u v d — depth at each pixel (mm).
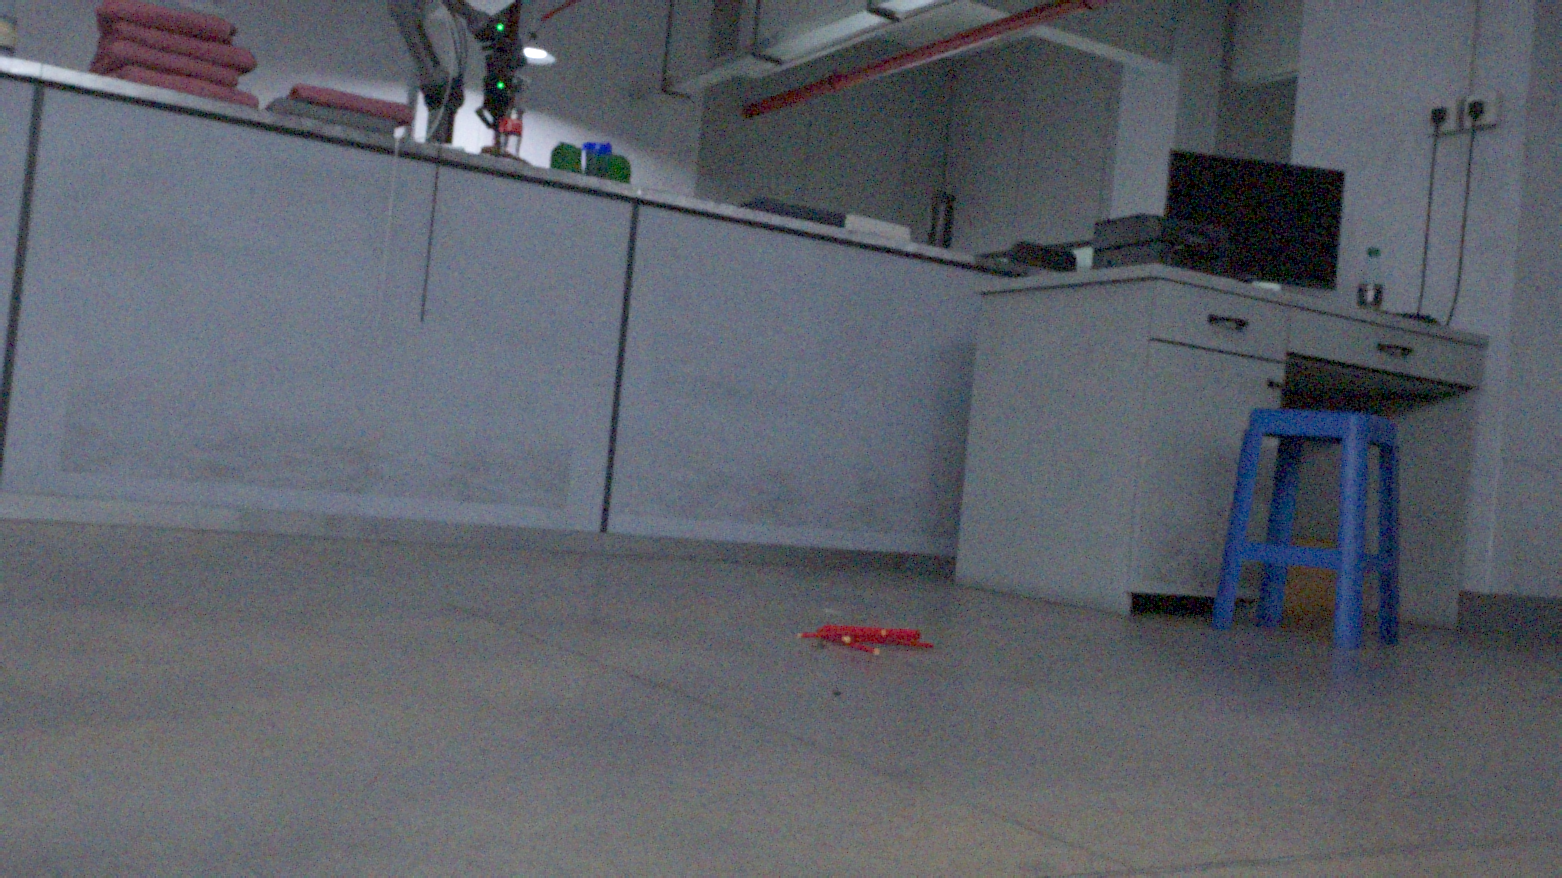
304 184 3187
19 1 11049
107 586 1912
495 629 1846
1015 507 3492
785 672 1698
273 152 3152
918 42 15191
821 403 3897
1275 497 3202
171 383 3056
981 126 15157
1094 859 935
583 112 13451
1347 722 1728
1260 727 1615
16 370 2906
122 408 3008
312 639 1600
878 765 1183
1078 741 1400
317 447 3214
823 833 936
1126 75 13182
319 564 2535
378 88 12469
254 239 3136
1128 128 13094
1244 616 3389
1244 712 1730
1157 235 3415
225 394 3112
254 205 3134
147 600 1805
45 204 2926
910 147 15383
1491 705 2061
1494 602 3782
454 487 3378
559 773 1039
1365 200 4207
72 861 729
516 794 963
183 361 3067
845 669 1778
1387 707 1918
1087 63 13865
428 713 1224
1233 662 2332
